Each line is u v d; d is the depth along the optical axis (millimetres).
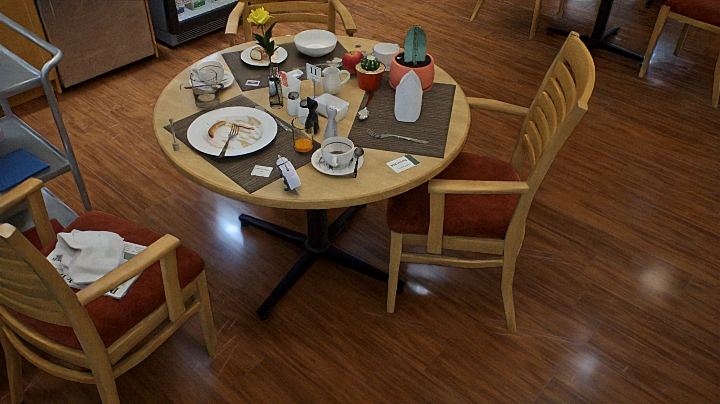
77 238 1795
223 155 1779
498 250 2031
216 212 2726
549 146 1733
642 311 2340
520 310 2332
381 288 2403
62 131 1995
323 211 2359
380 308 2326
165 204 2760
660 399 2051
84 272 1751
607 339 2236
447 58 3893
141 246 1854
